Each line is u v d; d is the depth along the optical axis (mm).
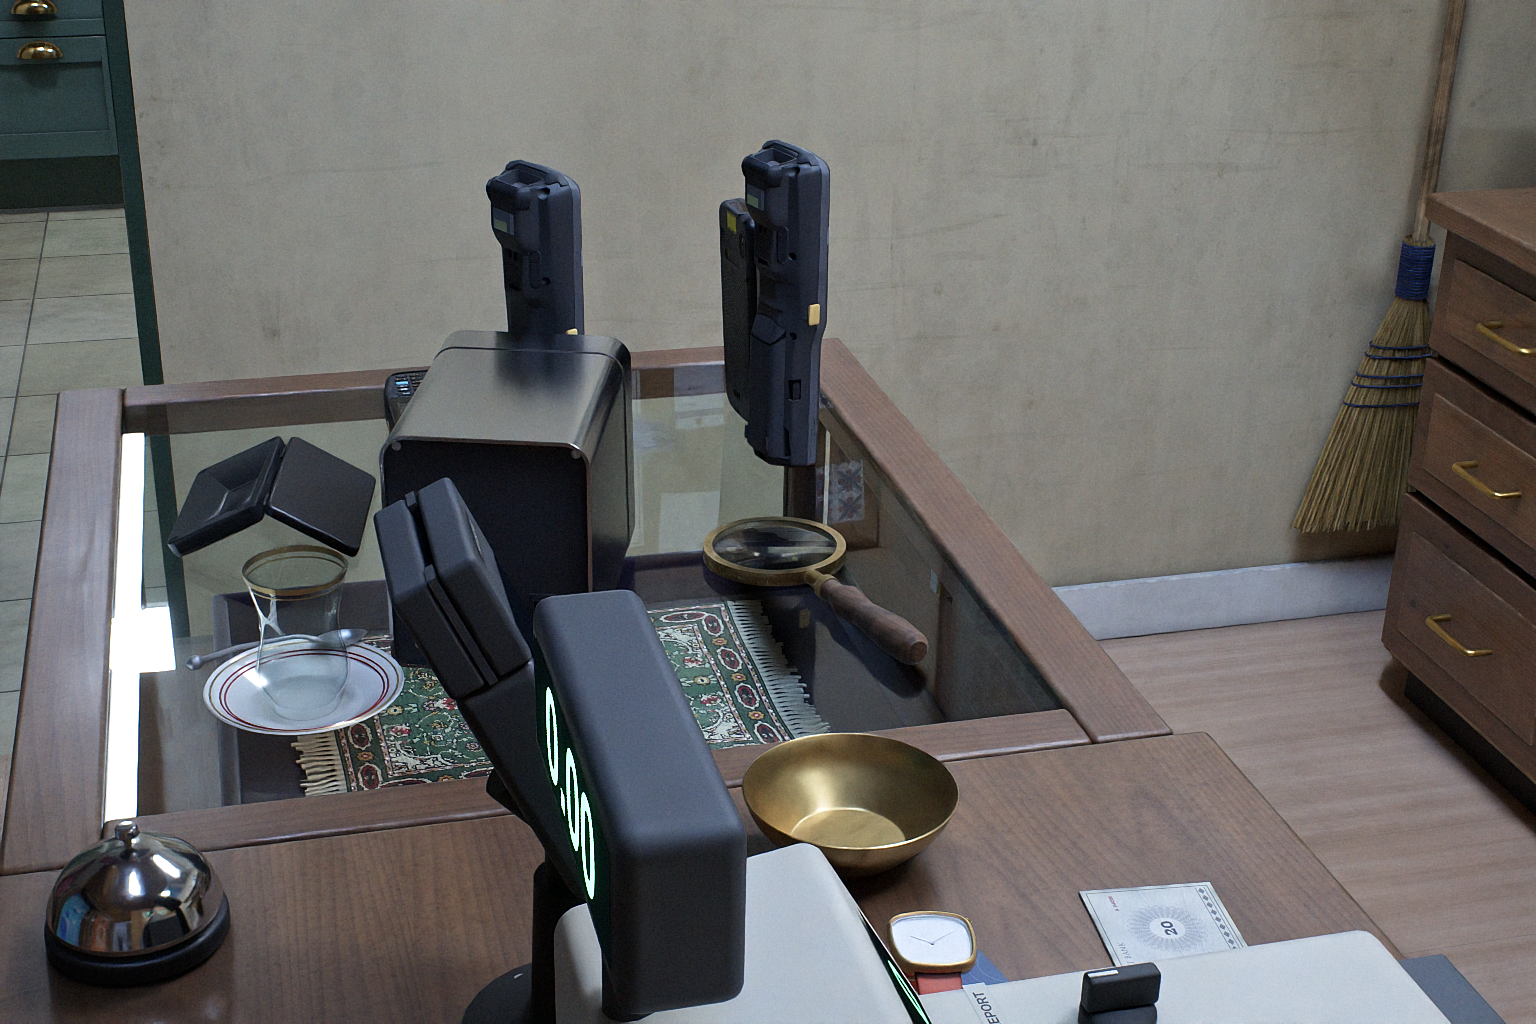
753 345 1516
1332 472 3155
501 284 2762
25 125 5027
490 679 809
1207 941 1012
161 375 2697
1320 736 2975
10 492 3645
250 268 2669
